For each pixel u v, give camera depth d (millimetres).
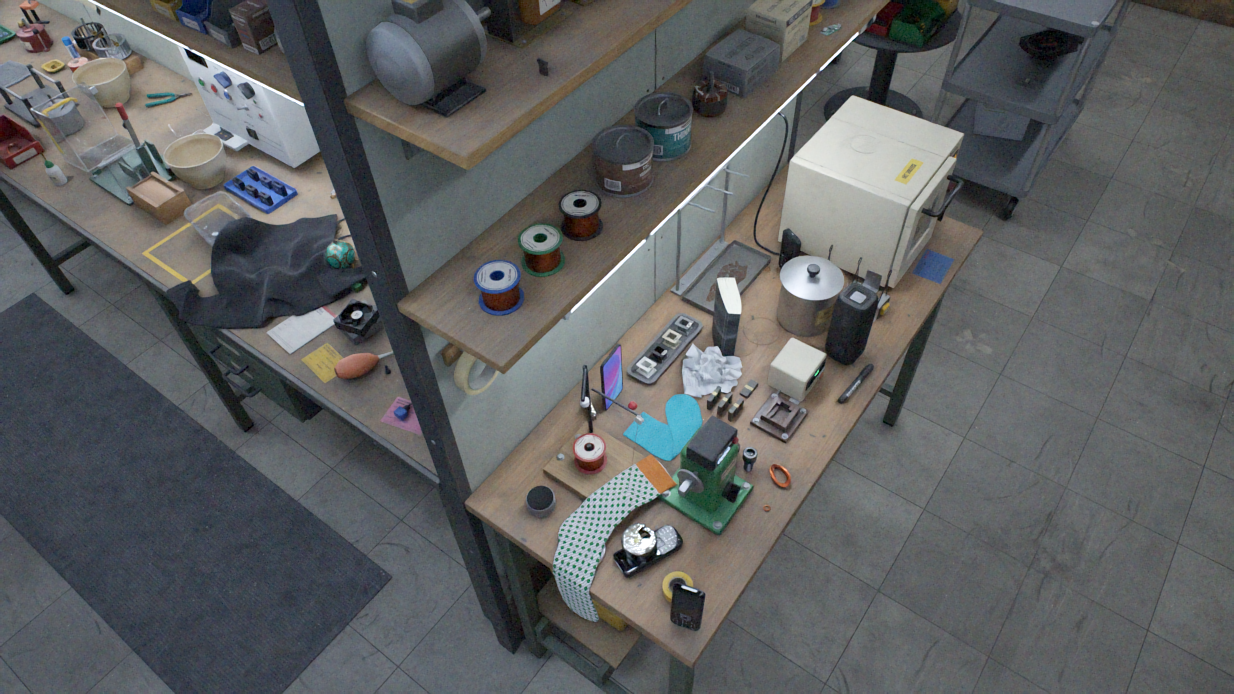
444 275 1332
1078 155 3764
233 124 2488
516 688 2329
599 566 1644
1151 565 2498
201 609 2506
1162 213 3497
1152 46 4320
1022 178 3441
